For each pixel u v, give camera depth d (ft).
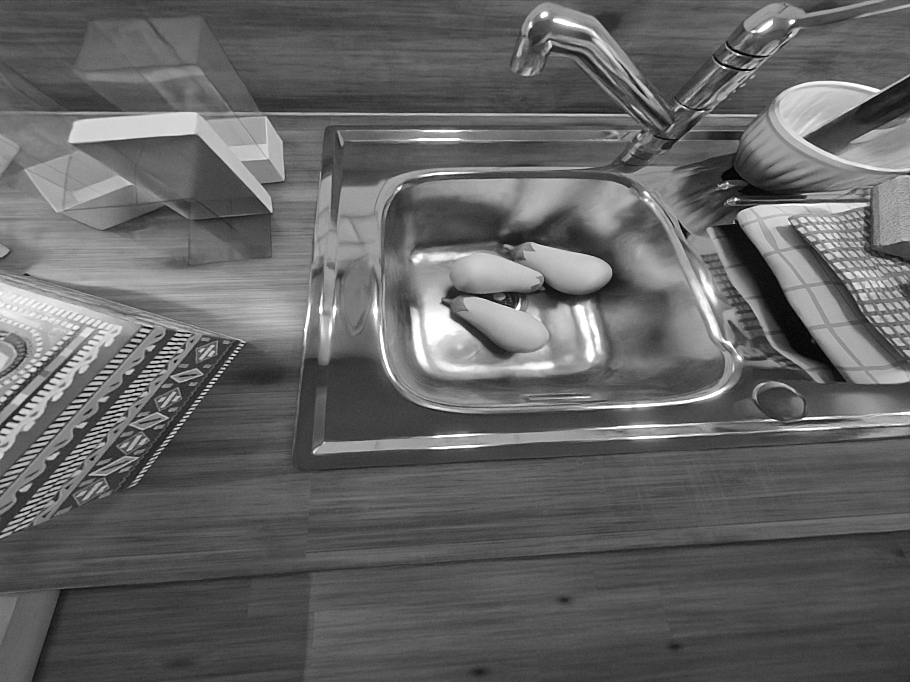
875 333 0.672
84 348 0.396
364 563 0.513
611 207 1.032
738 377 0.676
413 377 0.942
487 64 0.810
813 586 2.870
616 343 1.101
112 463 0.472
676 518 0.554
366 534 0.528
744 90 0.919
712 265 0.817
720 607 2.785
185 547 0.513
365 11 0.681
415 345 1.168
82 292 0.688
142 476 0.551
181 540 0.516
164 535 0.518
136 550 0.509
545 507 0.554
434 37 0.739
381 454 0.563
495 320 1.025
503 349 1.193
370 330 0.686
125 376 0.424
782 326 0.751
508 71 0.832
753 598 2.819
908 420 0.631
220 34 0.716
